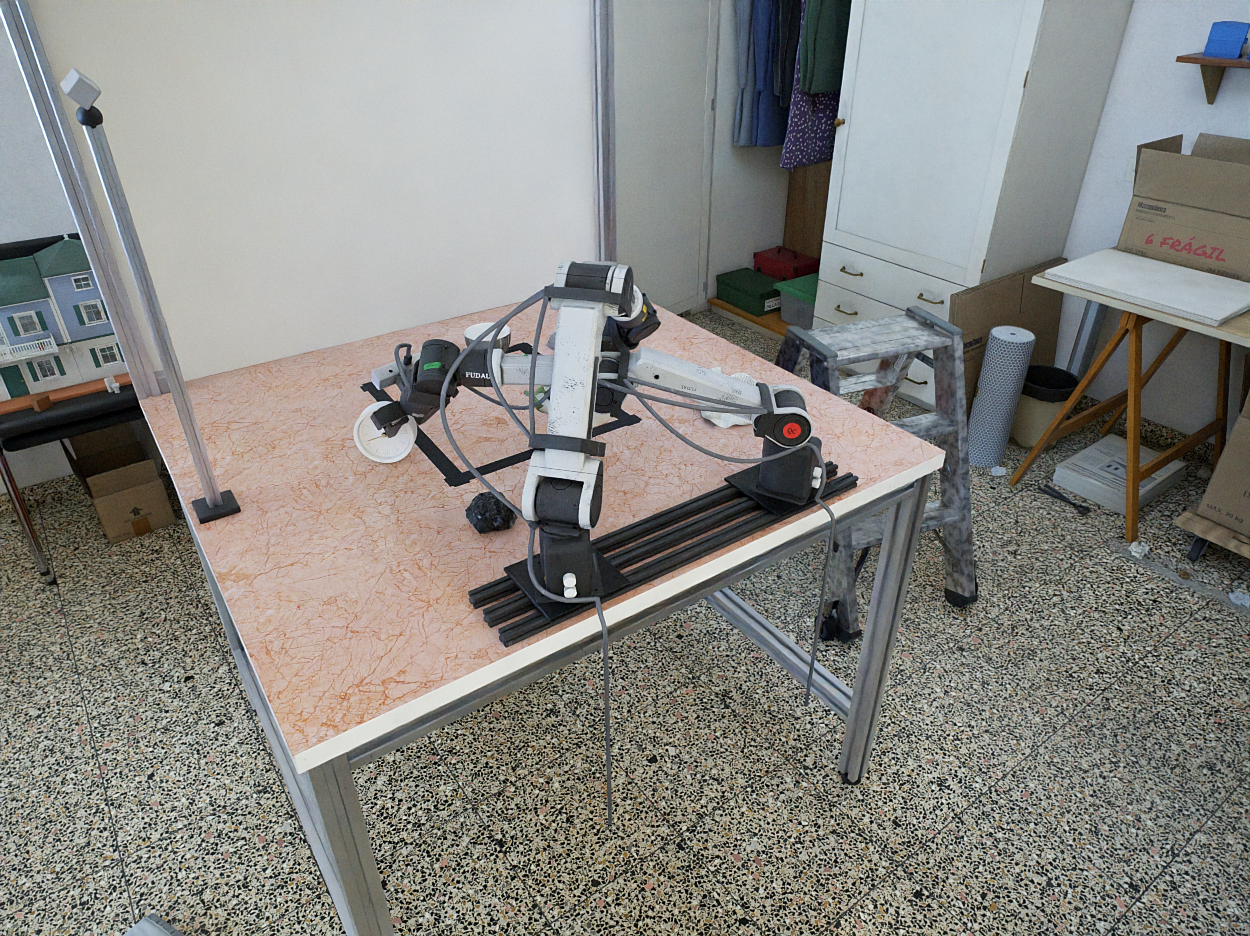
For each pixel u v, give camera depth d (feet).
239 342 5.750
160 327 3.831
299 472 4.683
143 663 7.456
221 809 6.200
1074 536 9.001
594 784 6.369
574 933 5.417
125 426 9.469
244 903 5.596
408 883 5.708
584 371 3.433
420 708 3.317
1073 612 7.986
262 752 6.633
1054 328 11.099
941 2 9.327
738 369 5.794
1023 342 9.316
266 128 5.280
